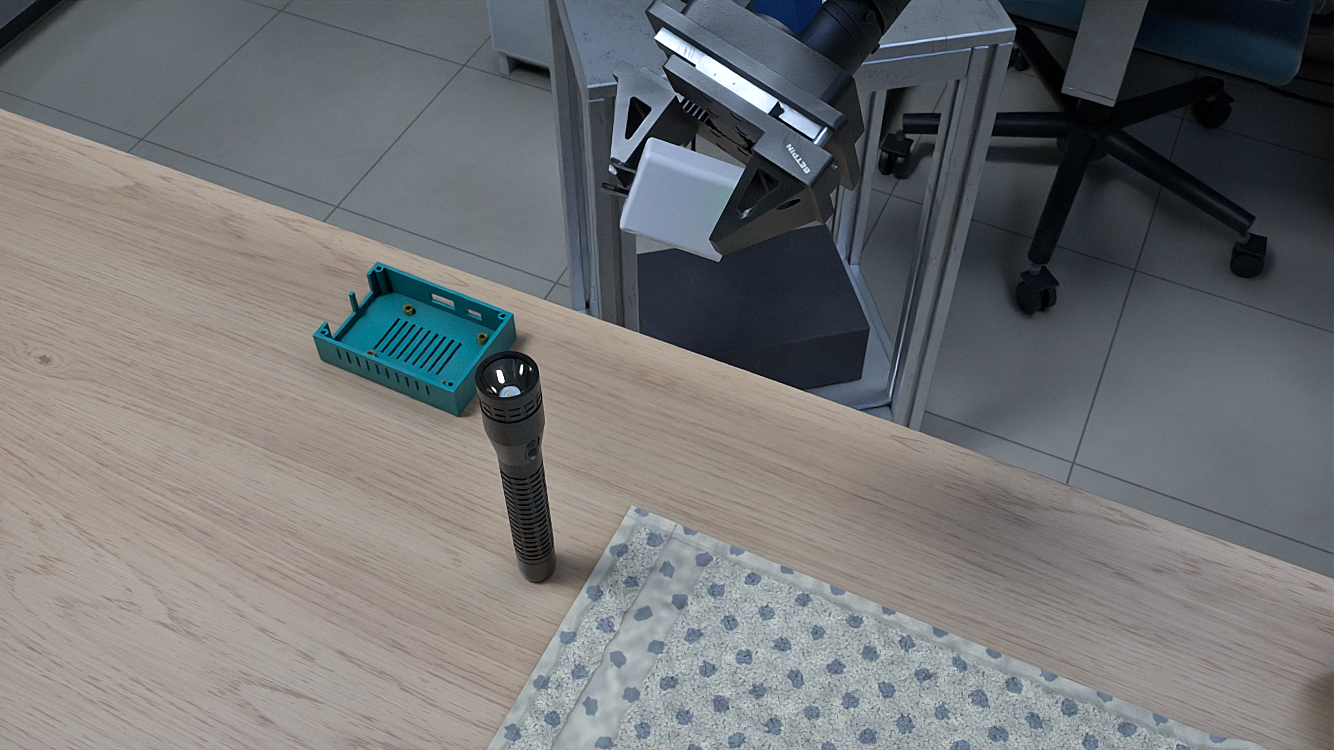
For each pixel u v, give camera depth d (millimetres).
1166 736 728
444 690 750
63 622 776
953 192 1344
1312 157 2166
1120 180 2126
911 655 760
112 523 821
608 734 729
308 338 919
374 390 890
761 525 822
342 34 2366
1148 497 1733
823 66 542
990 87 1241
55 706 742
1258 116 2232
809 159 530
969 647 764
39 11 2396
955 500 834
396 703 745
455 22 2389
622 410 880
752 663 757
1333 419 1816
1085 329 1921
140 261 966
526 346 915
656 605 781
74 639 769
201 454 855
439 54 2329
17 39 2360
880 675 752
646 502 833
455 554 808
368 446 860
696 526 822
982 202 2091
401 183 2114
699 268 1650
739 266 1653
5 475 843
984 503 833
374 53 2330
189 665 759
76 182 1021
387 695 748
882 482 843
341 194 2098
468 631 774
